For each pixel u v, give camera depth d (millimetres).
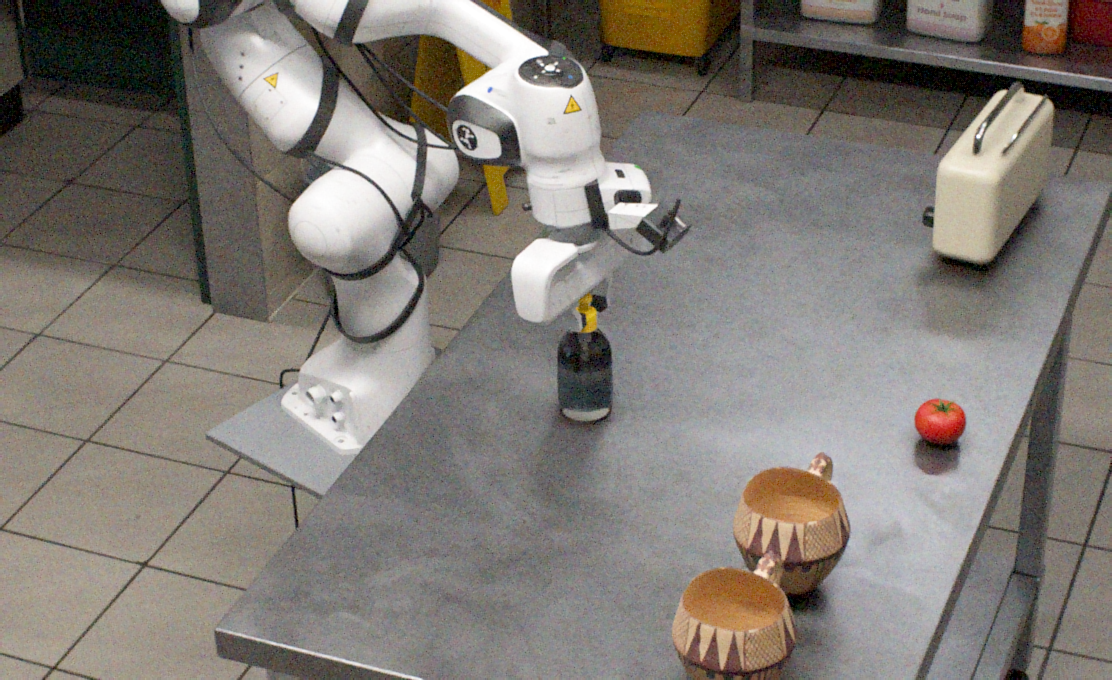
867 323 2841
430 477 2582
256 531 4002
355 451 2862
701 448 2618
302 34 4515
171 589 3866
